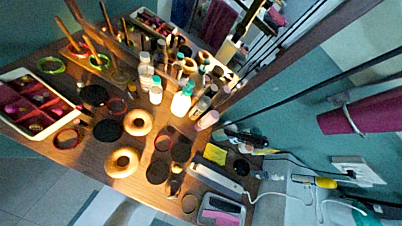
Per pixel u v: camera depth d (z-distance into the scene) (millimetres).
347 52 191
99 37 386
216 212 414
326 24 151
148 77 371
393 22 147
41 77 338
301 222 418
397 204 488
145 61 321
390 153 306
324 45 198
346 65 205
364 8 127
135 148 384
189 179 422
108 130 344
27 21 308
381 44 167
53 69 357
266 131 484
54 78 351
